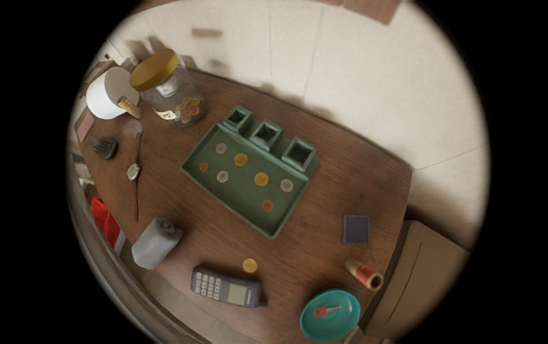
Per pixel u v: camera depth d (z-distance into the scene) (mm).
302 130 277
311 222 225
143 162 257
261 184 238
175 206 231
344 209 230
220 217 227
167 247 175
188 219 224
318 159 252
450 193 236
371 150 265
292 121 284
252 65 260
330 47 161
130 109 261
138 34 271
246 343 681
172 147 267
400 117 191
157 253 166
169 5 164
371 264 200
